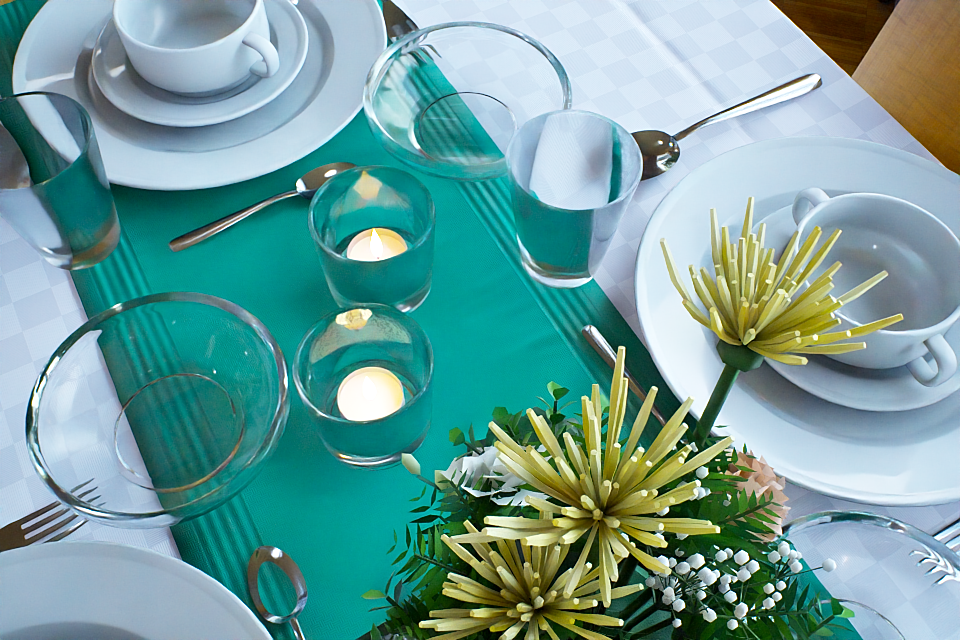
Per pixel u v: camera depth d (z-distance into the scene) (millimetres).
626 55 742
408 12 767
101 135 672
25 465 557
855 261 608
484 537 268
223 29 718
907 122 812
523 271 630
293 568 521
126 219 651
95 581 502
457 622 303
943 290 578
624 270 633
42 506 544
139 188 637
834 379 564
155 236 644
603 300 618
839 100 716
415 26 752
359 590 517
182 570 500
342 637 504
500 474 379
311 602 514
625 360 594
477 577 370
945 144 793
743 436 546
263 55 659
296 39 713
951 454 545
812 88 720
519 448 274
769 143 661
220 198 661
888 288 598
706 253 625
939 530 539
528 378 587
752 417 557
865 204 586
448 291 621
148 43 704
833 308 302
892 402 554
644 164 680
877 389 561
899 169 654
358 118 702
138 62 664
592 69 733
